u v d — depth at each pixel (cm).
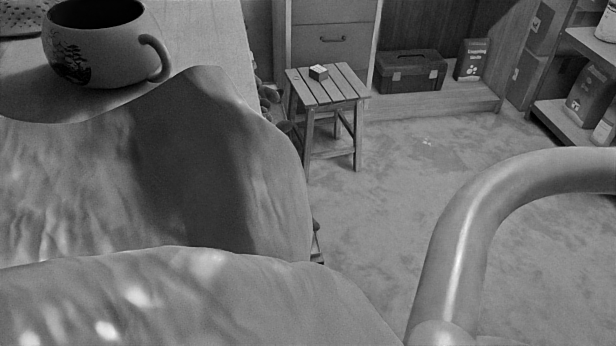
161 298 20.0
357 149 221.8
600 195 225.7
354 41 226.7
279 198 30.7
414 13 281.1
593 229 208.1
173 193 31.6
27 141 31.3
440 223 65.4
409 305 173.8
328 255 190.1
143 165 32.3
